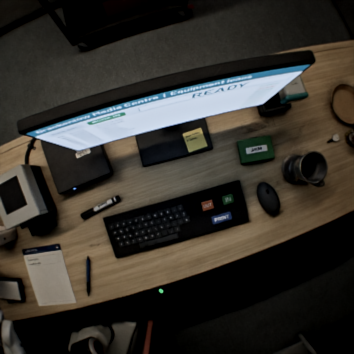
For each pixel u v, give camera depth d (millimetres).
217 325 1769
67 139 554
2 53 1733
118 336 1166
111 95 415
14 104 1737
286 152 850
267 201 813
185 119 689
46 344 1742
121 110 463
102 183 837
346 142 850
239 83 474
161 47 1759
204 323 1767
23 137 831
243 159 826
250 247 847
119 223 816
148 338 1072
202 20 1765
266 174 848
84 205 836
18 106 1738
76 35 1528
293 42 1780
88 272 827
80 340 999
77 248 836
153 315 1298
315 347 1658
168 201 822
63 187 793
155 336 1107
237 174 846
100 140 666
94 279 837
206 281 1767
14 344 626
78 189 836
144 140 828
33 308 832
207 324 1768
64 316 1746
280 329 1780
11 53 1735
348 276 1791
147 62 1757
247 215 835
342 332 1596
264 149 828
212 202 823
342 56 855
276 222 849
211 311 1768
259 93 588
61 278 833
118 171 838
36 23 1738
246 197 847
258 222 848
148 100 447
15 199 704
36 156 832
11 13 1552
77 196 836
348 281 1791
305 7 1783
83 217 821
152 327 1177
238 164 846
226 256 846
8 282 803
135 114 515
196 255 844
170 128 830
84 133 548
